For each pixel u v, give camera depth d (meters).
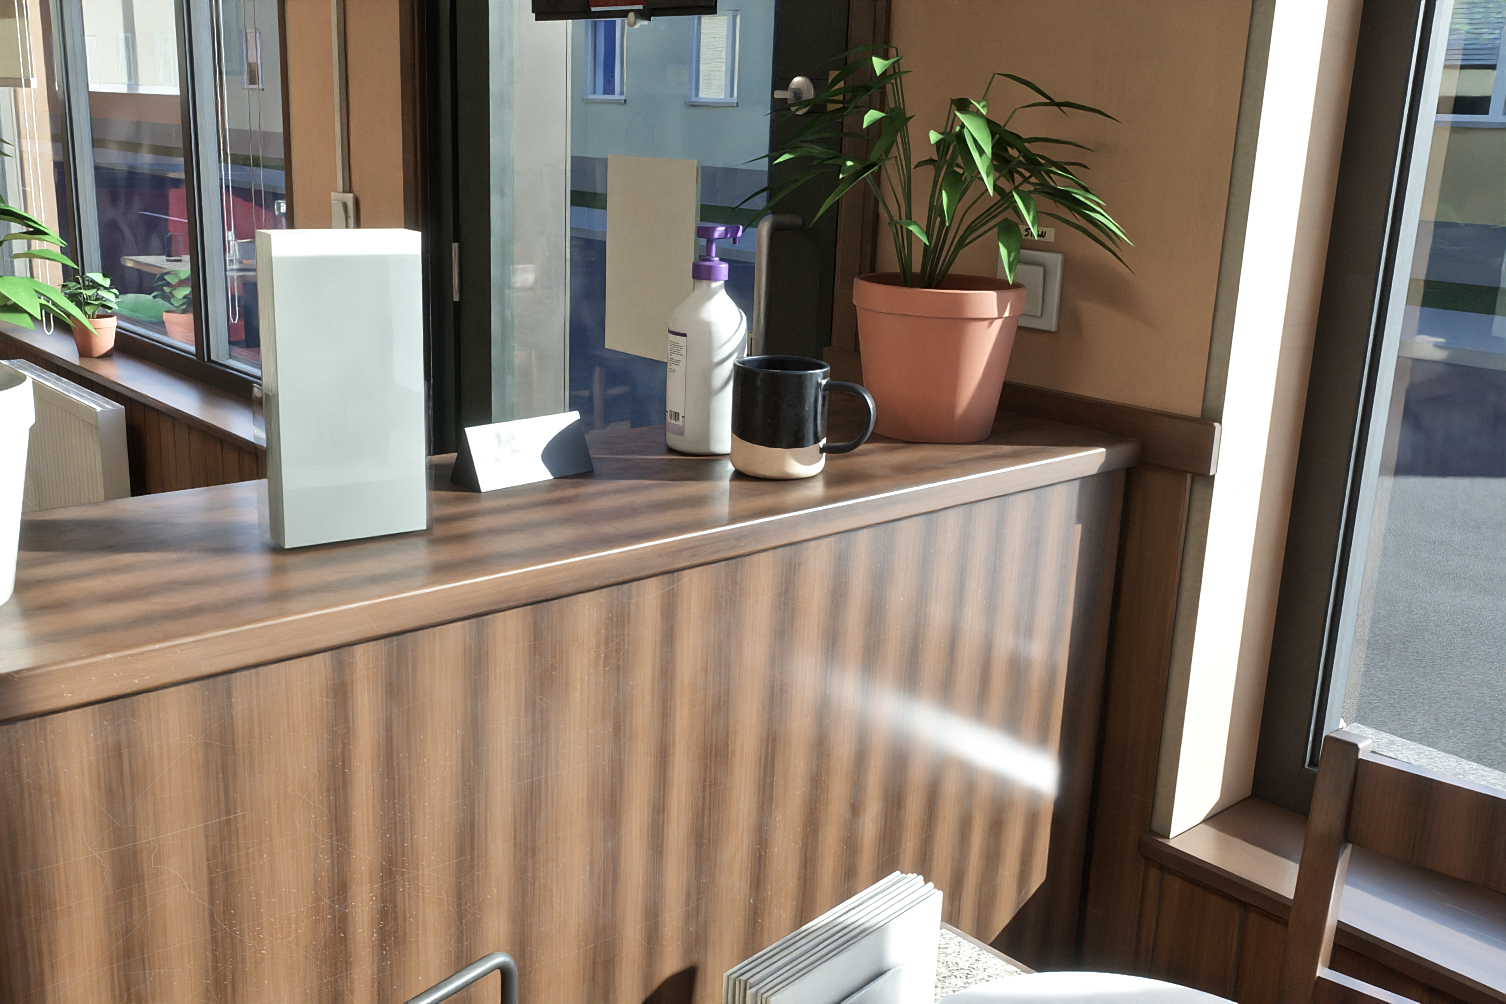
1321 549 1.540
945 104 1.629
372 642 0.910
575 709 1.036
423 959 0.992
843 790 1.266
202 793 0.854
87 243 4.384
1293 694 1.588
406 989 0.987
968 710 1.369
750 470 1.227
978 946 1.064
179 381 3.778
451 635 0.949
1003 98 1.568
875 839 1.313
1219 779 1.583
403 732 0.940
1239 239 1.391
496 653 0.977
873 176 1.706
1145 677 1.534
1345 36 1.418
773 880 1.227
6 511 0.835
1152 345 1.474
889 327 1.373
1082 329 1.535
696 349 1.278
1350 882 1.460
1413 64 1.407
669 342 1.299
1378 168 1.439
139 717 0.818
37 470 4.031
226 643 0.833
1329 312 1.497
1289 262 1.441
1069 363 1.553
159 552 0.964
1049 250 1.552
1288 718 1.597
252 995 0.907
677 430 1.304
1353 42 1.432
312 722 0.893
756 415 1.212
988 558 1.338
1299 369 1.504
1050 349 1.569
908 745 1.316
